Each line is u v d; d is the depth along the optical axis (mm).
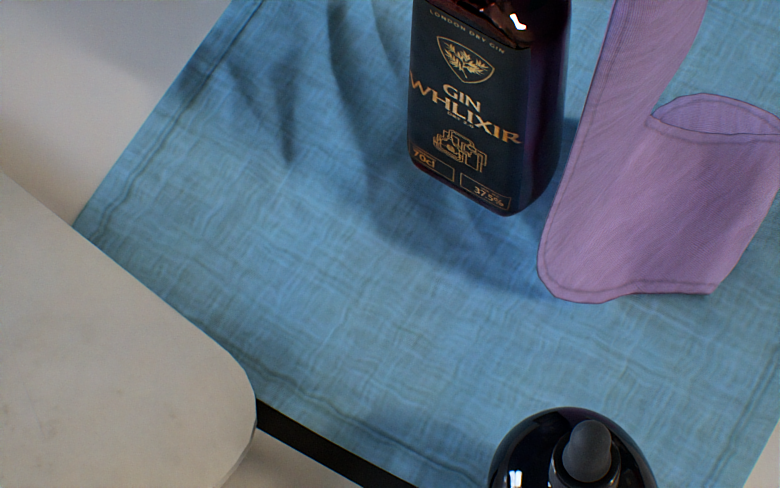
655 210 750
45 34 795
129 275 734
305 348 734
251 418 709
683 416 719
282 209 759
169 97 781
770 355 729
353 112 776
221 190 763
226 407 709
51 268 729
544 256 710
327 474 714
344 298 742
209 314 741
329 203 759
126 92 783
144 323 721
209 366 715
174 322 724
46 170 769
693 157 758
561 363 729
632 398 723
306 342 735
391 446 717
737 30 788
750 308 737
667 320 736
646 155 752
